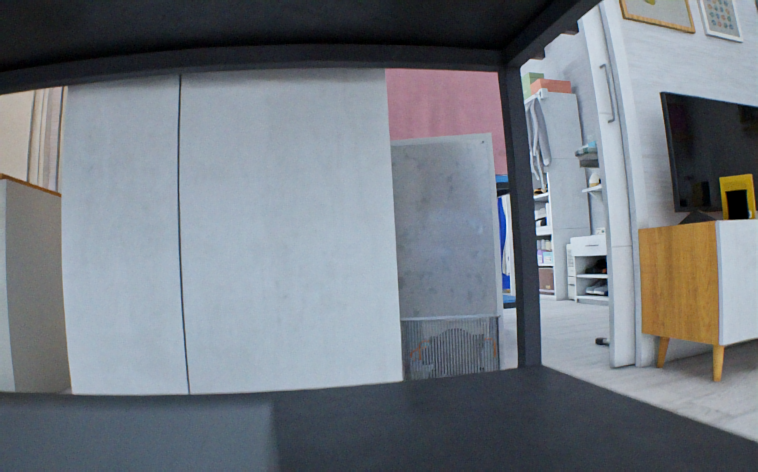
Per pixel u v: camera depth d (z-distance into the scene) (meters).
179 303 0.995
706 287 1.364
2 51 0.743
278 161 1.043
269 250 1.031
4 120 2.840
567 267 4.354
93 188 0.976
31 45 0.748
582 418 0.609
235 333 1.011
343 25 0.854
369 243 1.065
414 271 1.701
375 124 1.081
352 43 0.936
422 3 0.782
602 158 1.757
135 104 0.999
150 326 0.983
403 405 0.754
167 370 0.983
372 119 1.080
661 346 1.636
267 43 0.907
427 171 1.703
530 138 4.404
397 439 0.604
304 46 0.922
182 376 0.988
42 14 0.655
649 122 1.760
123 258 0.980
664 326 1.566
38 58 0.807
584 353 2.061
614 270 1.732
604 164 1.748
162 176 1.002
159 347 0.983
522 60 0.945
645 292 1.672
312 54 0.924
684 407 1.181
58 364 1.698
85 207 0.971
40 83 0.842
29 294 1.508
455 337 1.676
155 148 1.002
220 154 1.024
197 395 0.847
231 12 0.768
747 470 0.375
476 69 0.997
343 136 1.068
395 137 2.349
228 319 1.010
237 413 0.192
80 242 0.966
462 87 2.400
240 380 1.007
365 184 1.071
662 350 1.632
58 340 1.724
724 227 1.307
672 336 1.522
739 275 1.311
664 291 1.568
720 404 1.144
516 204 0.975
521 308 0.970
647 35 1.790
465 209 1.674
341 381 1.041
